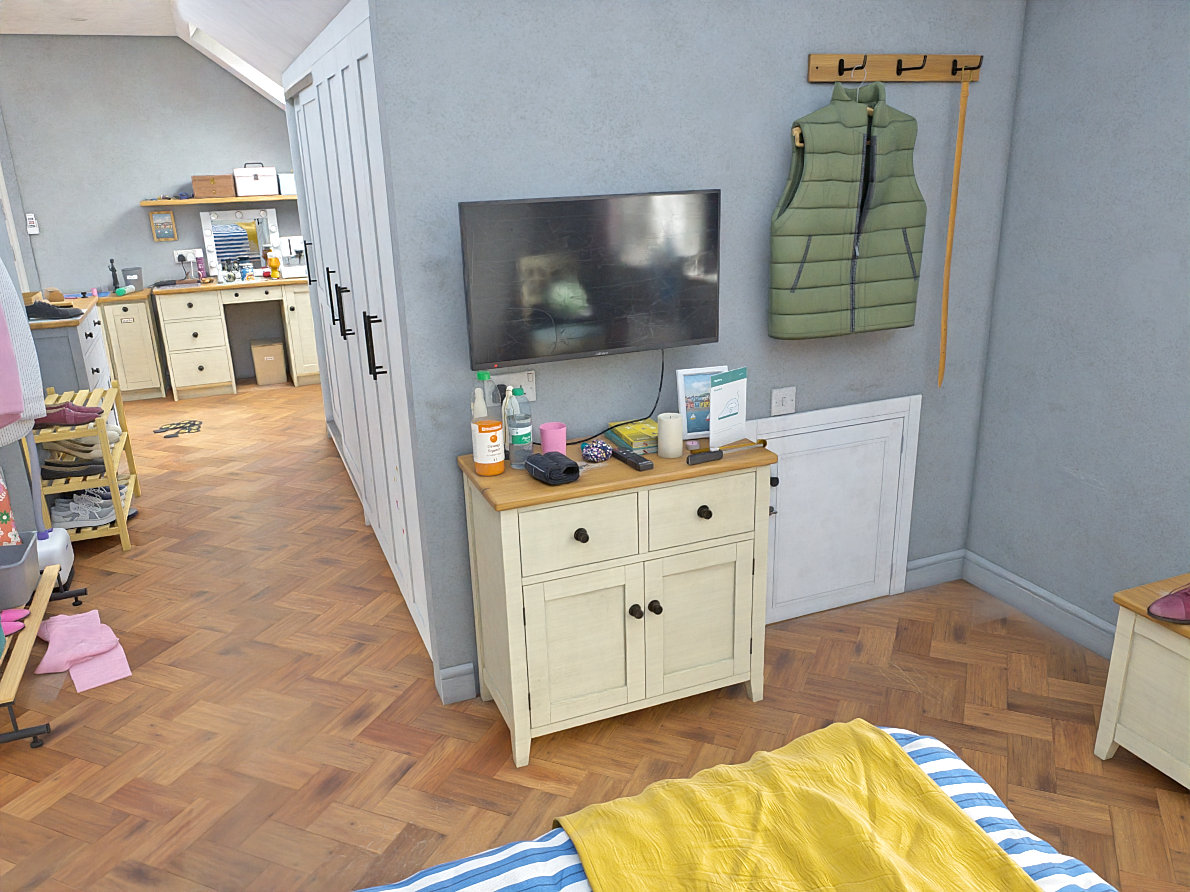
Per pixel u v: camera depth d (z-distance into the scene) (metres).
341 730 2.650
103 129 6.079
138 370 6.261
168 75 6.128
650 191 2.543
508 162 2.373
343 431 4.605
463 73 2.269
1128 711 2.346
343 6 2.595
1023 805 2.274
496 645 2.530
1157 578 2.698
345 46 2.653
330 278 4.151
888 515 3.211
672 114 2.503
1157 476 2.650
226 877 2.124
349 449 4.493
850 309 2.744
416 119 2.258
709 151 2.575
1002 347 3.114
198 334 6.215
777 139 2.644
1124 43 2.551
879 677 2.829
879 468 3.132
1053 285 2.886
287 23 3.341
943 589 3.363
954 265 3.018
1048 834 2.178
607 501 2.335
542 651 2.392
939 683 2.789
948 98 2.822
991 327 3.147
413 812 2.314
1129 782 2.343
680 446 2.468
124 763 2.536
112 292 6.244
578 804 2.324
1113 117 2.613
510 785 2.401
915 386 3.105
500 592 2.391
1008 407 3.129
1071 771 2.390
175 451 5.207
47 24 5.397
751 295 2.761
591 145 2.443
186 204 6.390
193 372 6.273
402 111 2.241
